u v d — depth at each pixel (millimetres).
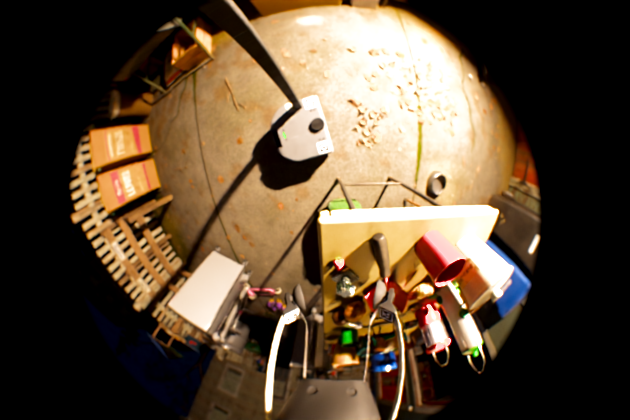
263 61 186
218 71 583
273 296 1748
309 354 1156
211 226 1294
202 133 844
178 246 1658
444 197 801
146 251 1133
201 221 1289
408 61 401
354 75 557
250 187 1024
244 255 1410
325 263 307
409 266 283
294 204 1041
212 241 1406
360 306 335
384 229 246
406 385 1310
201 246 1496
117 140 460
